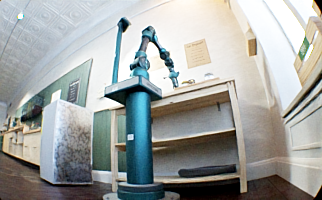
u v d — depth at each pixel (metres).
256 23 1.088
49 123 1.432
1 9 2.025
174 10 2.244
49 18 2.956
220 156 1.379
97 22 3.260
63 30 3.458
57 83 3.310
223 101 1.484
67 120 1.486
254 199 0.610
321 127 0.341
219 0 1.909
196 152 1.503
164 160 1.630
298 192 0.431
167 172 1.571
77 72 2.938
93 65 2.772
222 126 1.460
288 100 0.831
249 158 1.238
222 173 1.040
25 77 5.166
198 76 1.739
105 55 2.680
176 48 1.995
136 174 0.890
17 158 2.937
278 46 0.950
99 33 3.077
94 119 2.306
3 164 1.424
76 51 3.360
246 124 1.350
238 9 1.361
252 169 1.176
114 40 2.701
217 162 1.374
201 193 1.054
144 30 1.474
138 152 0.939
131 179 0.888
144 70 1.182
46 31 3.328
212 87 1.169
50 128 1.387
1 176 0.750
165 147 1.672
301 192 0.411
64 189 1.064
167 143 1.376
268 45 0.996
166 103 1.315
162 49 1.552
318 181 0.294
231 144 1.365
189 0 2.173
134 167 0.907
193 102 1.466
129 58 2.347
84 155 1.549
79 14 3.100
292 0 0.572
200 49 1.823
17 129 3.169
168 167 1.585
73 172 1.364
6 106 7.688
